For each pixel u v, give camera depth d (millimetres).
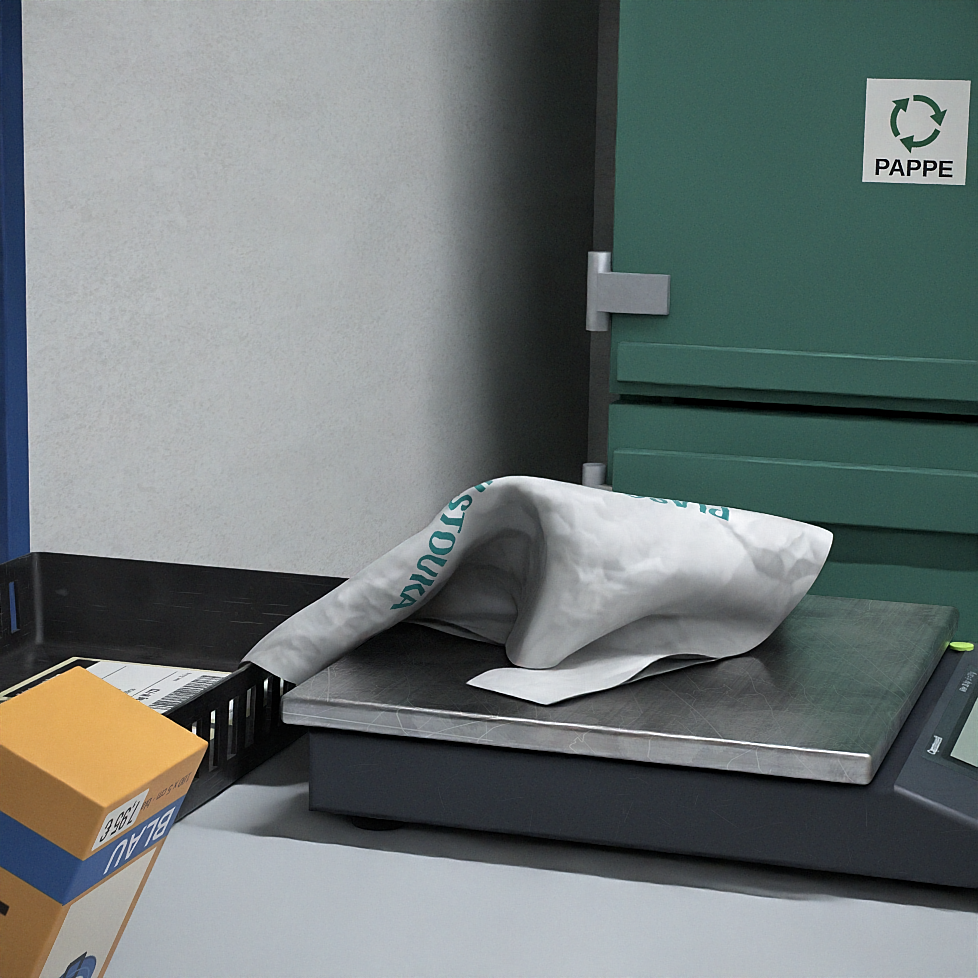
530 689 1242
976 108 2348
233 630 1582
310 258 2267
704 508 1312
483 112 2733
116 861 787
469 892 1168
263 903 1148
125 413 1917
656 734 1176
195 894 1158
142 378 1942
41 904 759
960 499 2392
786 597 1324
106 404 1884
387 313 2478
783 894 1174
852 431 2436
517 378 2933
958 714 1298
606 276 2474
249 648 1581
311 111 2243
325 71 2269
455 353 2698
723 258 2447
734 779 1180
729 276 2448
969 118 2351
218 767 1305
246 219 2118
